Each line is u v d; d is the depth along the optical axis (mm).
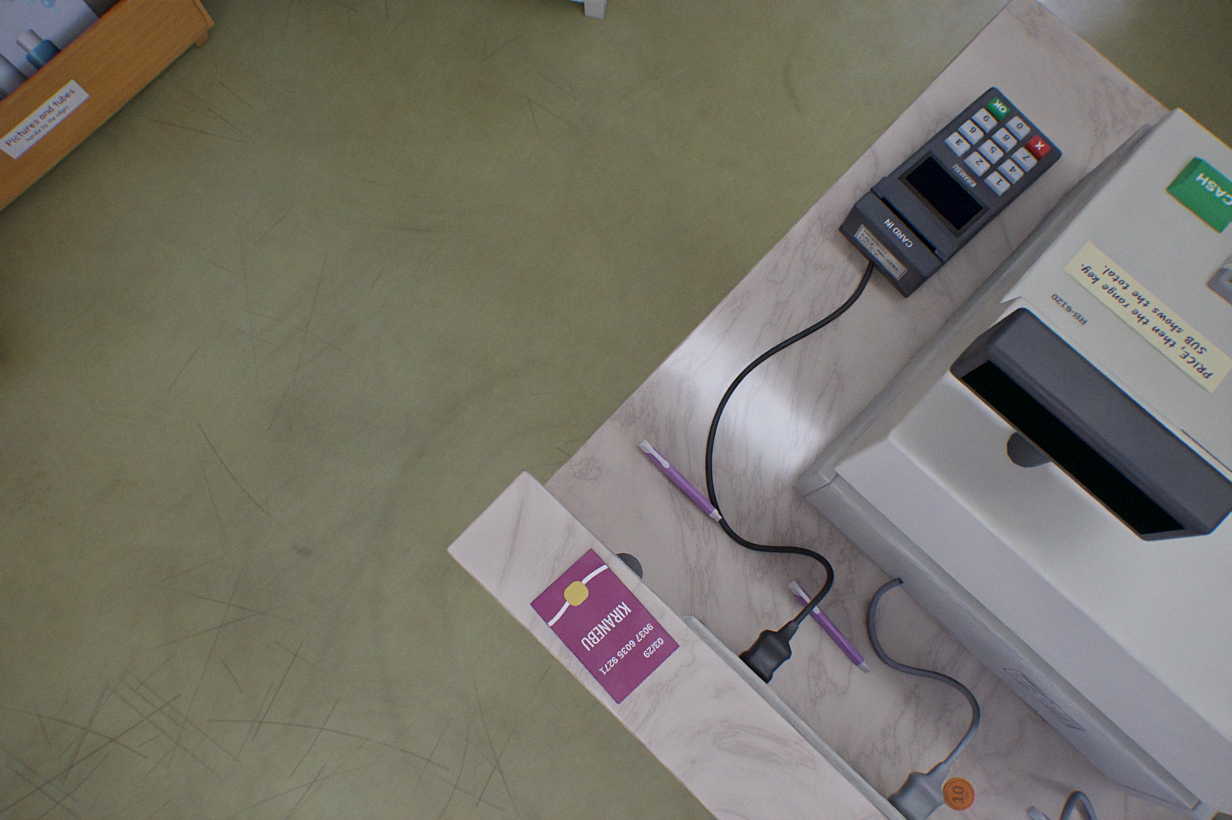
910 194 751
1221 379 619
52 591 1645
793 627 689
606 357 1720
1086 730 673
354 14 1802
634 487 761
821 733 737
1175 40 1823
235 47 1788
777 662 681
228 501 1671
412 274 1735
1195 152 669
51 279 1720
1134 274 632
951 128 771
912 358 768
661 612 621
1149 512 459
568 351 1721
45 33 1576
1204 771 586
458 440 1694
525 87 1789
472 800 1609
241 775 1609
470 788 1612
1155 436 445
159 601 1646
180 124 1765
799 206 1767
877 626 749
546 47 1801
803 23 1817
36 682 1624
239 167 1756
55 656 1630
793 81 1800
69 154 1753
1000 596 610
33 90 1582
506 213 1754
